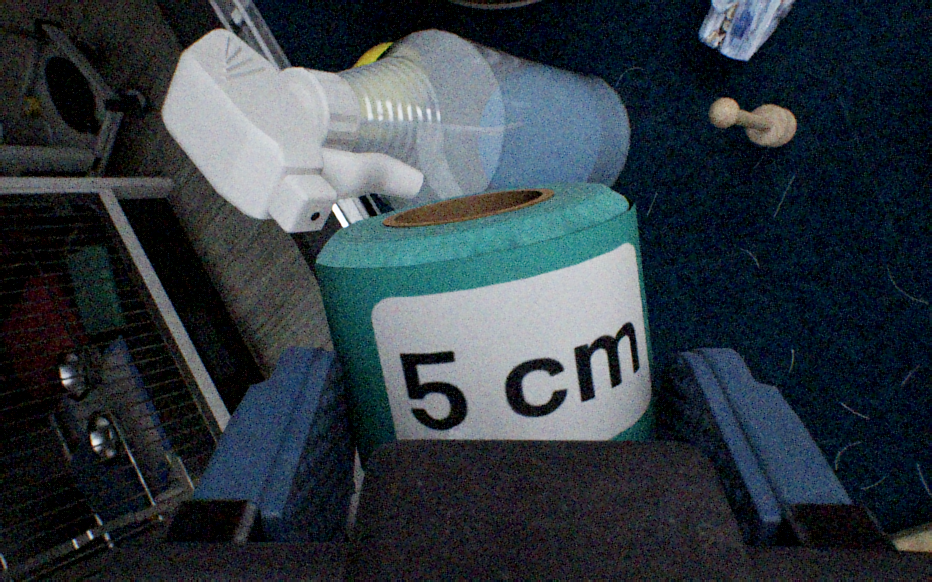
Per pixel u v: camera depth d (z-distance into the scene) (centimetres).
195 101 22.6
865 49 36.3
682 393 13.0
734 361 12.7
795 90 38.3
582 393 12.1
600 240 11.9
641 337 13.2
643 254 44.1
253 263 207.0
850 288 38.2
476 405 11.8
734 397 11.7
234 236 209.8
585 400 12.1
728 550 5.4
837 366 39.1
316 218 22.2
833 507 9.5
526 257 11.2
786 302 40.0
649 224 43.6
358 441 13.8
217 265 216.0
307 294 196.6
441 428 12.0
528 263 11.3
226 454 10.6
